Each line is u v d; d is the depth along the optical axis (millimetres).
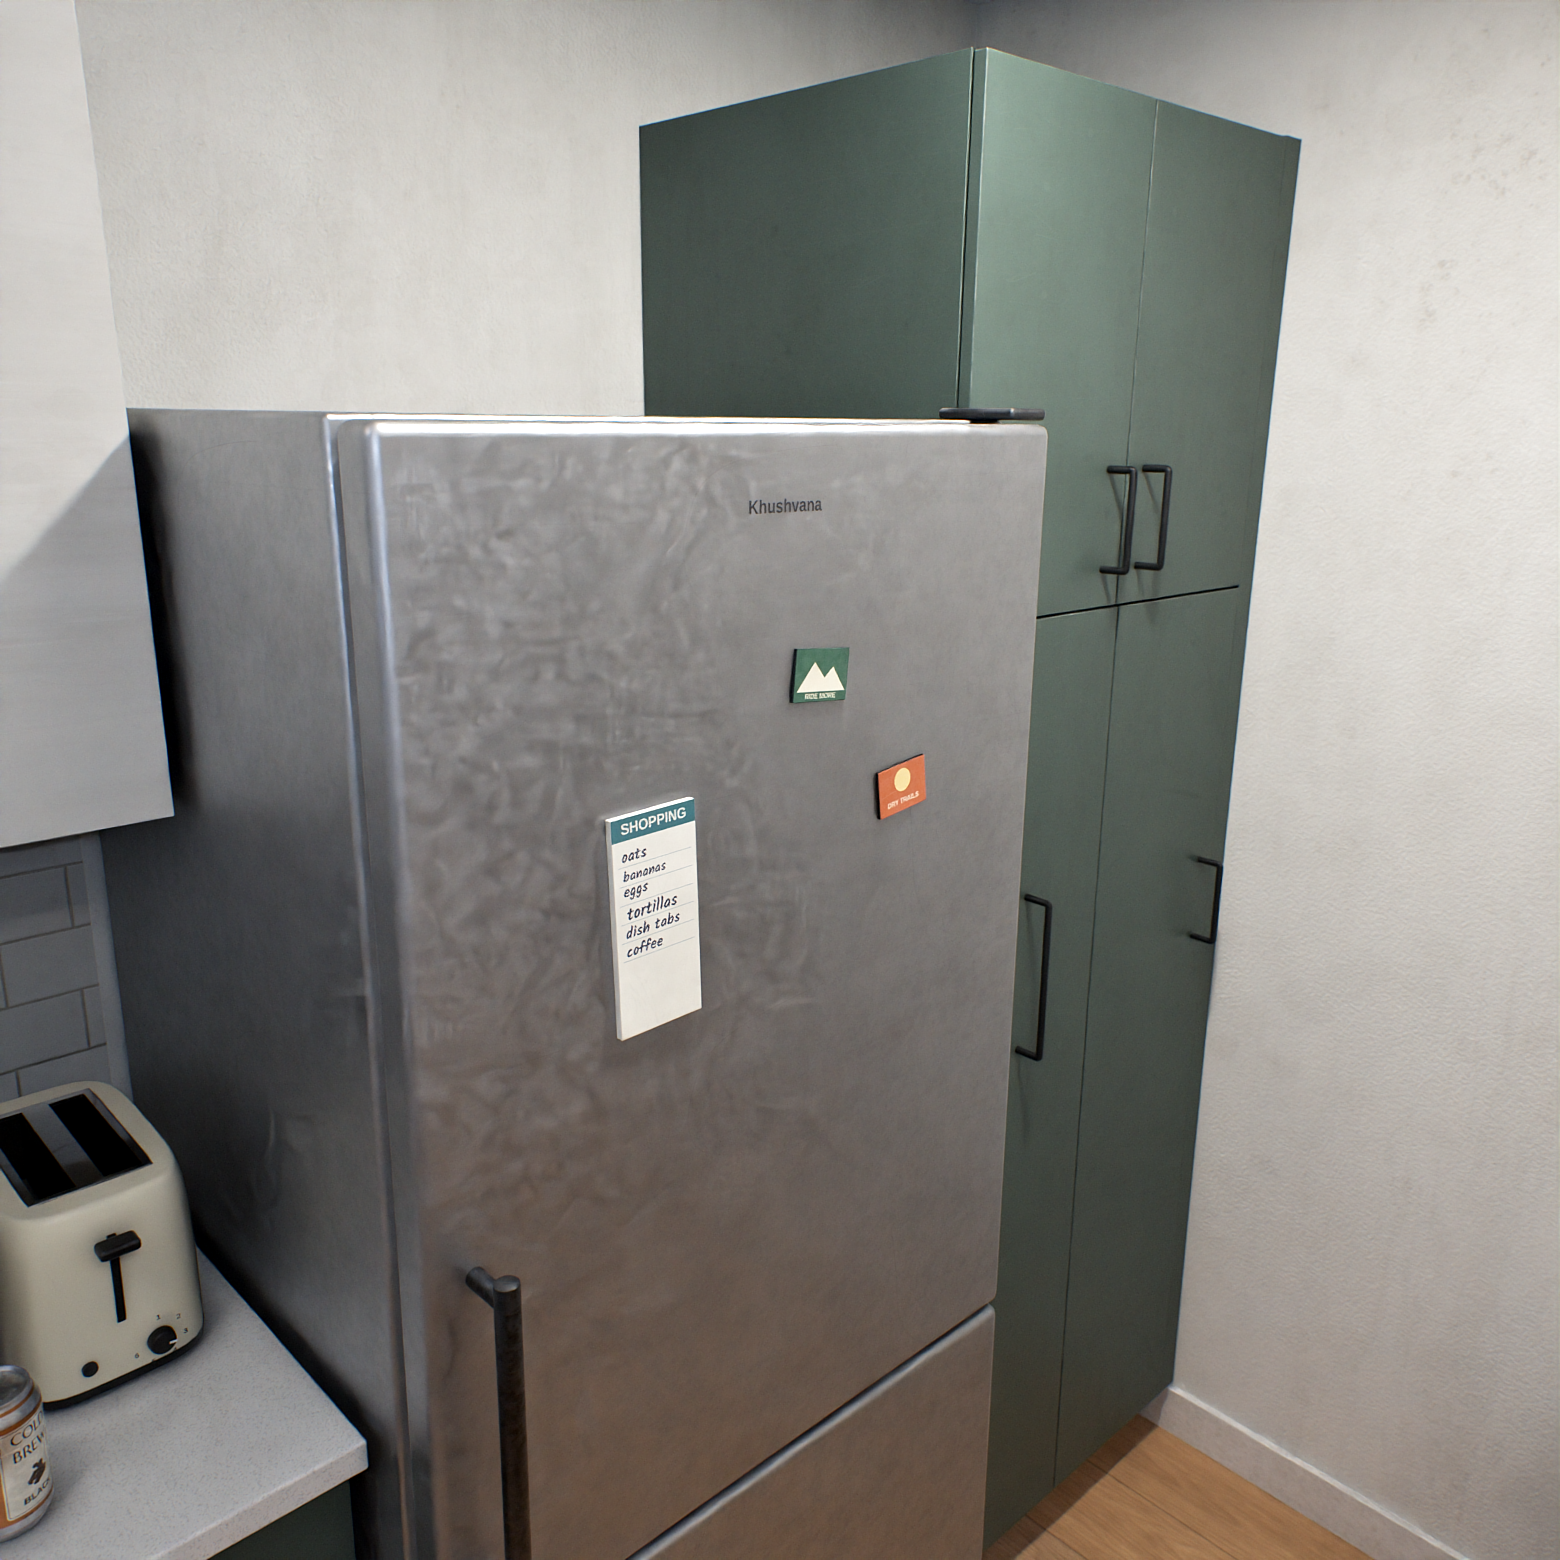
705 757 1167
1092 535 1732
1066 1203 2033
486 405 1761
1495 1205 1961
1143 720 1911
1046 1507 2279
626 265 1867
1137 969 2043
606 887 1119
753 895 1243
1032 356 1575
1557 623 1768
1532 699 1805
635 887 1130
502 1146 1097
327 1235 1205
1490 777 1861
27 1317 1180
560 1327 1182
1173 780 2005
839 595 1243
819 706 1254
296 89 1523
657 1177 1229
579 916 1105
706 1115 1258
